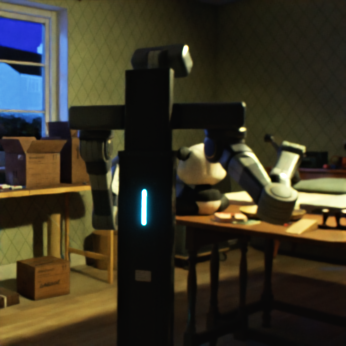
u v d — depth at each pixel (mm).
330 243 1698
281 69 4958
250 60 5193
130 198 1607
